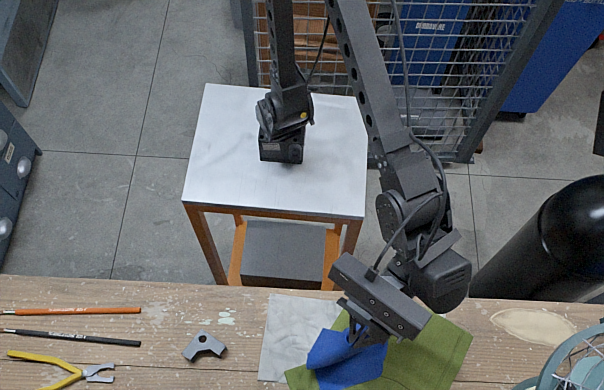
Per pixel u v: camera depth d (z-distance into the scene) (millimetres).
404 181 512
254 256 1464
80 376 727
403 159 510
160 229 1843
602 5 1528
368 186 1958
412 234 559
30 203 1861
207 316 782
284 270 1451
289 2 662
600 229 1124
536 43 1440
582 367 605
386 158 518
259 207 935
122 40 2201
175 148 1988
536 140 2085
